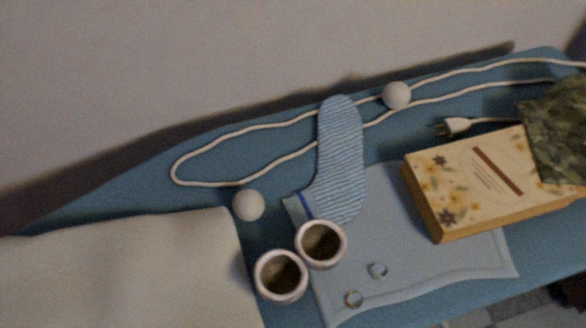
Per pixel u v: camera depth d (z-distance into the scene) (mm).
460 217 572
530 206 582
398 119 694
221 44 643
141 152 772
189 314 532
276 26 650
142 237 556
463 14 757
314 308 551
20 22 524
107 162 764
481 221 570
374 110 701
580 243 605
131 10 557
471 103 714
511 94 726
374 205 620
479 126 693
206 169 640
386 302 556
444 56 830
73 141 700
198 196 619
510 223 613
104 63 605
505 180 599
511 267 584
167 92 683
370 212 615
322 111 685
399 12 706
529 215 601
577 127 629
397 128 686
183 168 639
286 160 651
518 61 757
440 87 728
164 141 768
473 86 725
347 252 586
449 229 562
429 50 803
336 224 555
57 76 598
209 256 556
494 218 572
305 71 743
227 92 724
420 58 813
